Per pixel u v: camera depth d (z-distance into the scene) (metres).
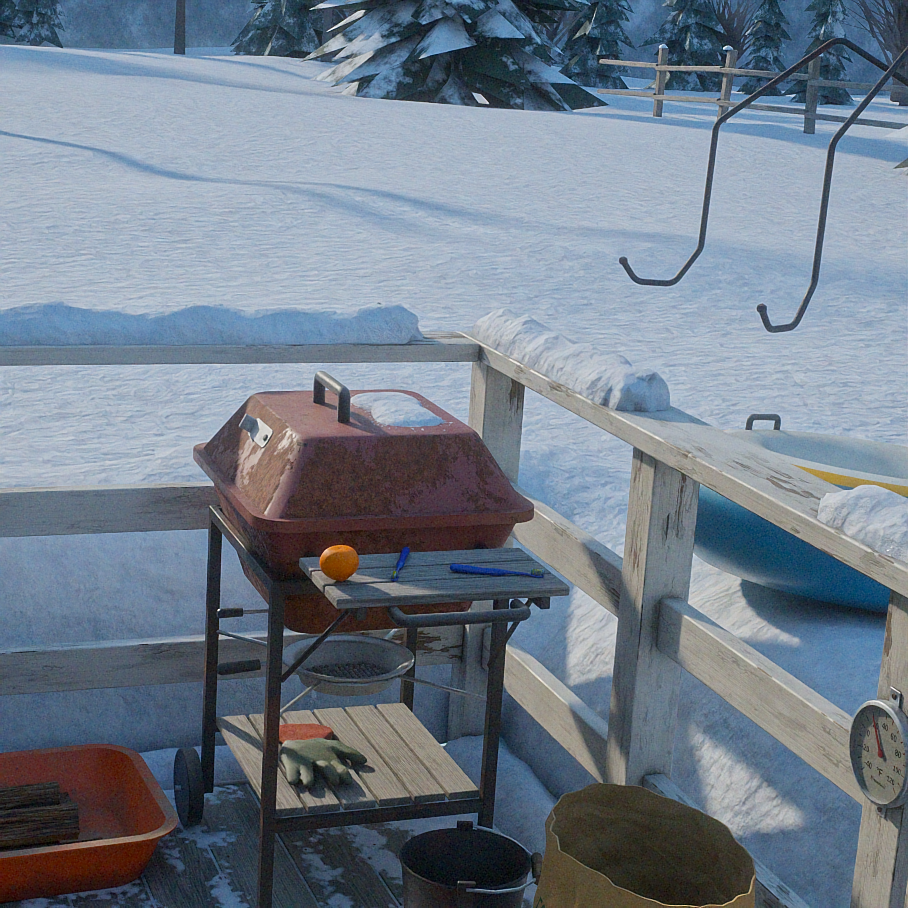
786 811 2.986
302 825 3.071
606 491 4.231
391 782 3.209
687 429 2.960
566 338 3.422
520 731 3.837
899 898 2.364
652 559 3.002
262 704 3.797
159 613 3.760
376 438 2.997
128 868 3.207
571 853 2.686
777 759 3.054
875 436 5.765
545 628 3.935
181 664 3.602
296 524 2.892
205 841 3.421
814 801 2.943
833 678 3.101
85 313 3.371
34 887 3.147
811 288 2.335
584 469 4.305
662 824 2.670
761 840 3.005
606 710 3.564
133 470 4.041
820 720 2.567
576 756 3.361
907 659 2.310
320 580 2.762
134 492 3.481
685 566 3.028
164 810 3.279
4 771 3.457
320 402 3.209
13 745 3.614
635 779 3.099
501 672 3.131
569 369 3.241
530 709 3.563
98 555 3.770
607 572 3.215
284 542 2.930
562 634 3.869
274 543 2.938
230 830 3.474
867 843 2.406
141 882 3.250
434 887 2.876
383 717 3.519
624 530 4.086
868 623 3.257
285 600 3.010
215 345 3.413
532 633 3.963
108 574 3.756
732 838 2.542
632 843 2.706
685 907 2.332
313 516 2.919
